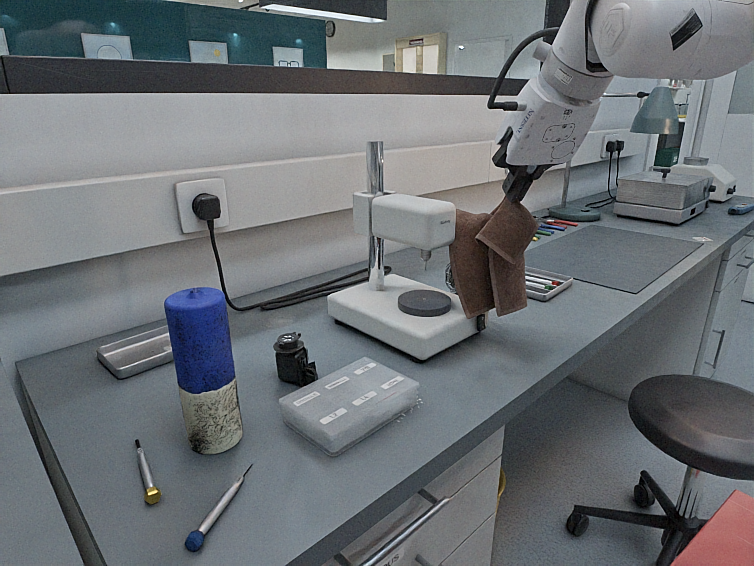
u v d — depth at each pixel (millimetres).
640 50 391
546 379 662
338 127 1014
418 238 690
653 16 379
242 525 426
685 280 1072
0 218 619
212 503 450
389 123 1110
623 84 1919
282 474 485
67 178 702
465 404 596
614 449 1664
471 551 726
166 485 471
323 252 1070
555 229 1413
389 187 1091
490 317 837
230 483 474
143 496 458
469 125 1311
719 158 2792
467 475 654
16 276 688
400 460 503
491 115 1368
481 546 748
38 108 657
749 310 2759
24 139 655
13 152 650
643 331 1817
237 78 860
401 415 576
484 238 680
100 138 718
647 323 1799
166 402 605
